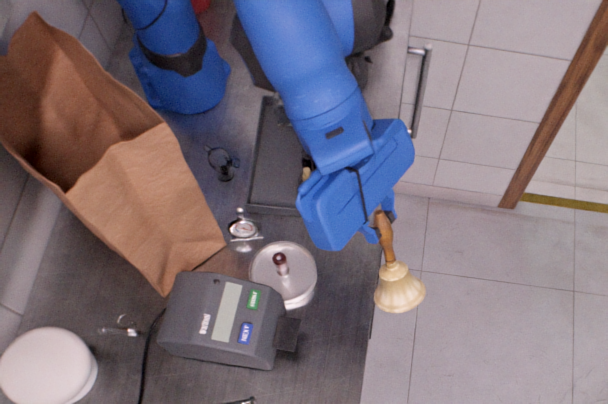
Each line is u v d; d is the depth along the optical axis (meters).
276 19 0.498
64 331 0.872
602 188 2.185
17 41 0.703
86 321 0.945
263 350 0.871
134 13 0.875
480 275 2.025
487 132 1.708
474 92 1.549
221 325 0.840
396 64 1.167
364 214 0.659
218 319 0.841
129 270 0.980
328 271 1.011
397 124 0.666
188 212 0.854
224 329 0.840
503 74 1.473
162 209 0.805
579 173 2.197
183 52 0.965
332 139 0.560
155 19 0.884
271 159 1.067
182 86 1.029
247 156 1.069
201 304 0.841
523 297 2.012
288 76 0.534
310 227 0.628
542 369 1.935
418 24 1.347
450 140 1.766
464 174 1.940
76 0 0.977
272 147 1.076
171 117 1.081
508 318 1.982
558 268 2.060
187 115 1.086
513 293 2.014
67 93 0.816
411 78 1.524
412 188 2.055
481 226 2.087
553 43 1.358
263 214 1.035
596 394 1.924
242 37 0.563
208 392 0.927
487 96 1.558
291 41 0.511
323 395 0.942
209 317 0.838
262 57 0.531
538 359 1.945
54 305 0.949
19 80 0.730
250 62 0.573
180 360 0.939
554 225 2.115
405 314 1.954
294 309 0.984
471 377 1.904
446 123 1.689
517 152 1.788
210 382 0.932
